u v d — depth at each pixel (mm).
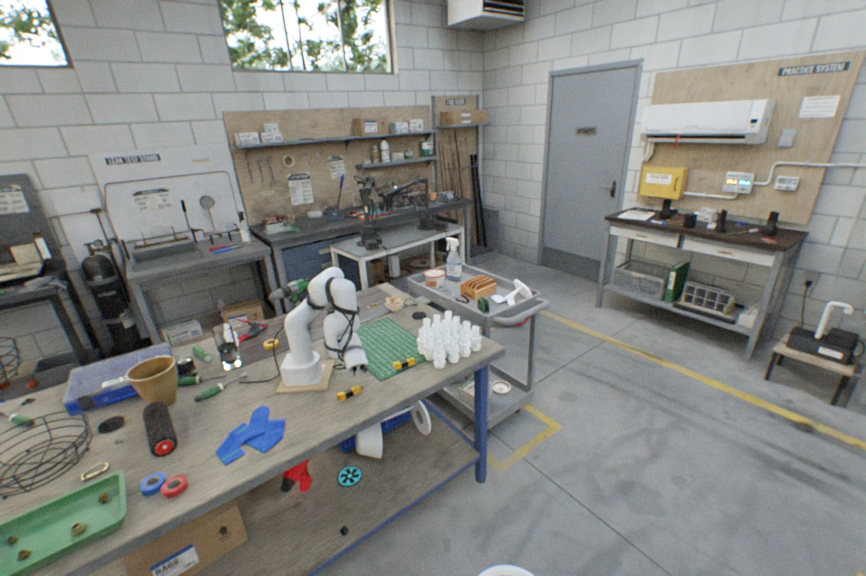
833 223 2655
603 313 3626
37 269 2534
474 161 4969
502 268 4794
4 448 1304
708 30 2904
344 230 3440
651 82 3295
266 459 1208
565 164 4165
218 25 3061
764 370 2753
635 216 3320
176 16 2898
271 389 1526
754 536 1710
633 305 3743
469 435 2327
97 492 1119
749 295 3152
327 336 1393
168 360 1488
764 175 2828
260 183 3550
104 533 1000
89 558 952
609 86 3589
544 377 2799
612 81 3556
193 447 1268
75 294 2955
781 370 2744
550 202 4447
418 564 1670
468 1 3588
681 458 2104
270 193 3625
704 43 2944
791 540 1688
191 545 1434
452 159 4692
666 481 1980
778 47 2635
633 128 3507
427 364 1630
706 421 2339
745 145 2868
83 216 2900
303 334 1480
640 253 3767
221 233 3469
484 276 2288
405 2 3887
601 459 2123
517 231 4942
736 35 2788
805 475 1974
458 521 1838
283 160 3573
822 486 1914
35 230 2593
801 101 2576
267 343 1815
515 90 4394
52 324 2982
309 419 1361
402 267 4482
